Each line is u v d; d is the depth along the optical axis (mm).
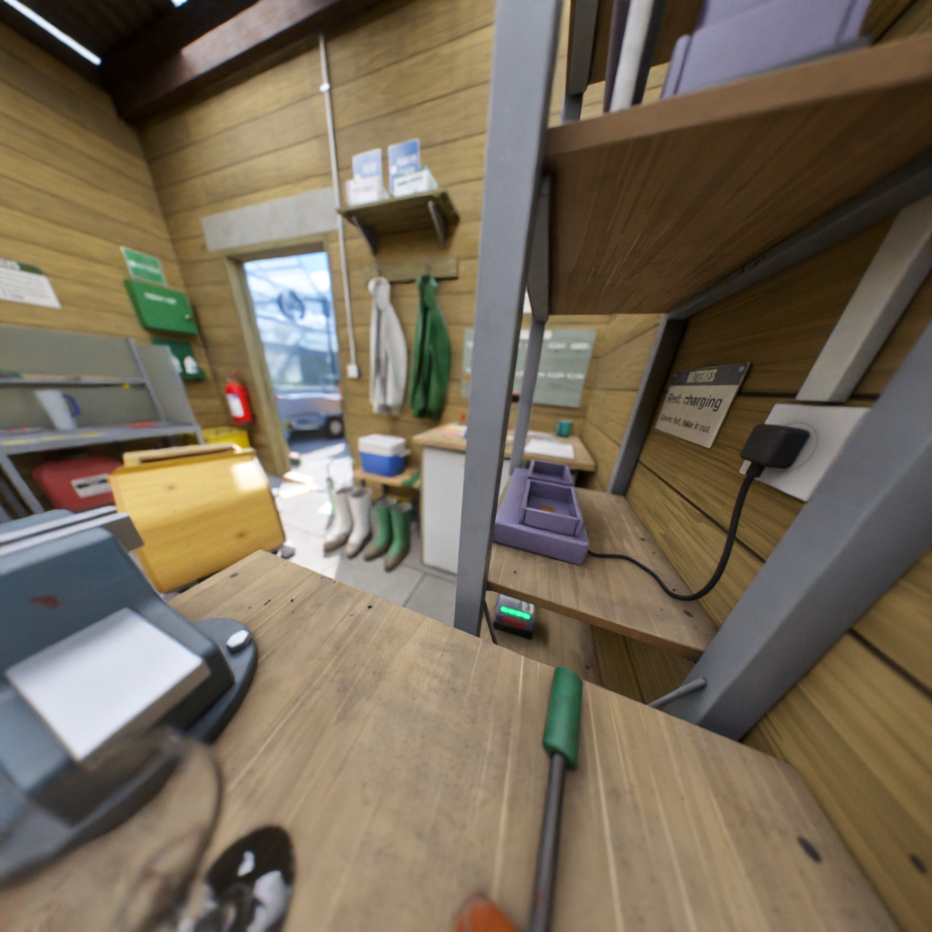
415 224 1386
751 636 208
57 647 156
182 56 1459
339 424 4432
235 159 1649
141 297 1918
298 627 269
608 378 1037
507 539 391
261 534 1240
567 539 356
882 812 149
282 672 228
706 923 132
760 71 145
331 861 141
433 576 1475
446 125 1213
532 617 633
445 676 233
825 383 206
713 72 156
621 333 962
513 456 691
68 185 1632
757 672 207
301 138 1463
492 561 361
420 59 1166
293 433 4594
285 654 243
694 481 373
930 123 136
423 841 149
